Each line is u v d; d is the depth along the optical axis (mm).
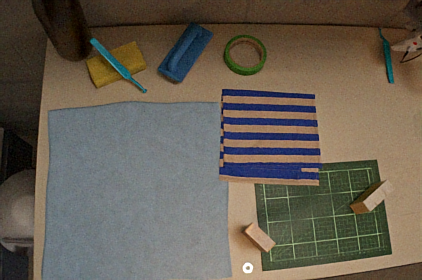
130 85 812
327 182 780
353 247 741
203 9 833
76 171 739
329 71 870
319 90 851
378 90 868
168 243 711
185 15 850
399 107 859
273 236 735
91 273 679
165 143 775
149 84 817
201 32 810
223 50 860
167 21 868
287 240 735
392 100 863
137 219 721
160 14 838
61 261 681
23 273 1383
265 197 759
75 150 752
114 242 703
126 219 718
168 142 776
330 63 878
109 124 776
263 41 878
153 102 799
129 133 774
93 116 777
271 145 793
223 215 738
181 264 701
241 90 825
